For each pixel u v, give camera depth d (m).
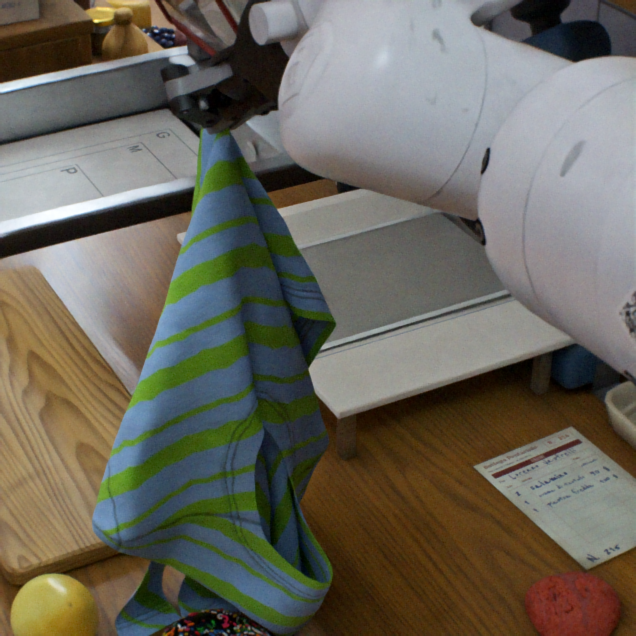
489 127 0.512
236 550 0.909
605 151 0.345
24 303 1.322
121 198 1.562
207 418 0.861
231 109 0.743
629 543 1.055
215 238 0.817
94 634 0.943
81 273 1.403
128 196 1.566
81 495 1.082
